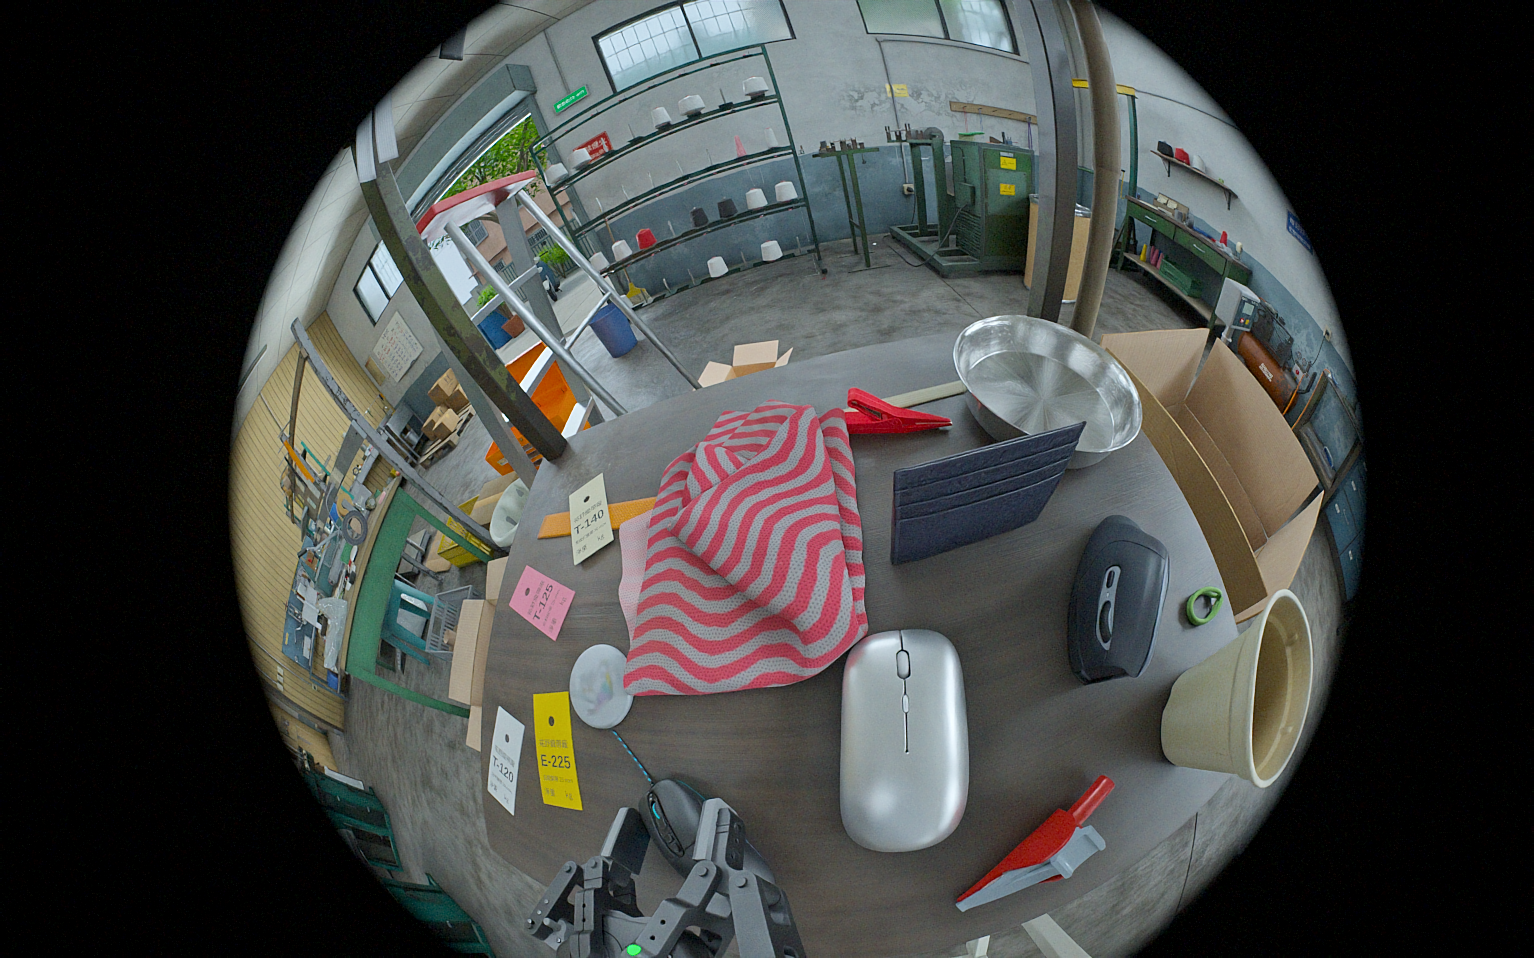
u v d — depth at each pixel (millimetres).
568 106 1193
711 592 195
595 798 136
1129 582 103
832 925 79
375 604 495
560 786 140
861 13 814
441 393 2765
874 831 99
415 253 114
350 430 460
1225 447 340
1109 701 111
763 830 121
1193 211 755
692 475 226
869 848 100
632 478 281
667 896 95
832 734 146
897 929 70
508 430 614
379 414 2659
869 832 100
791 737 149
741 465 237
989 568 175
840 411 243
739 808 130
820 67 1366
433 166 791
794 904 91
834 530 188
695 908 58
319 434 1358
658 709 168
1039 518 182
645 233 1959
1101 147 96
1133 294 1600
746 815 127
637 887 98
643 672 169
